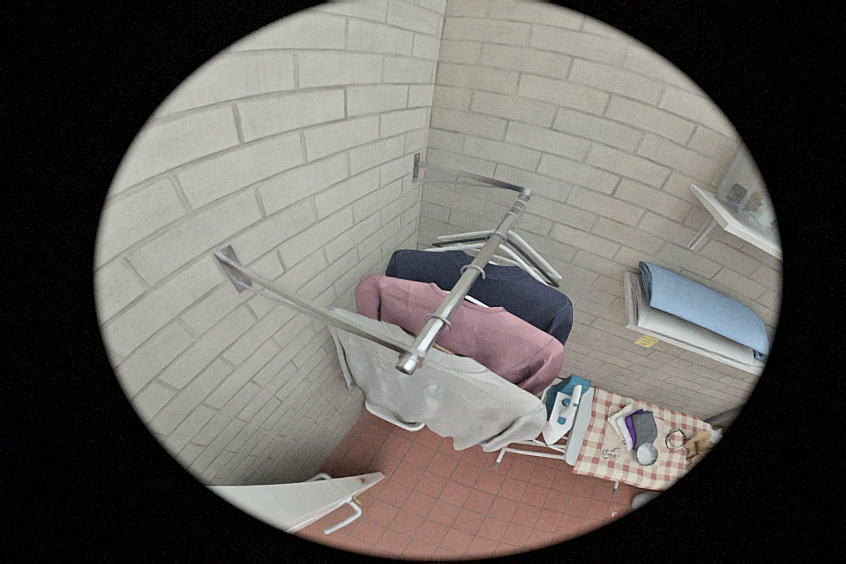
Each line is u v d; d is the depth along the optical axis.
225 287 0.408
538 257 0.786
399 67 0.504
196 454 0.421
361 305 0.692
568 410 0.833
